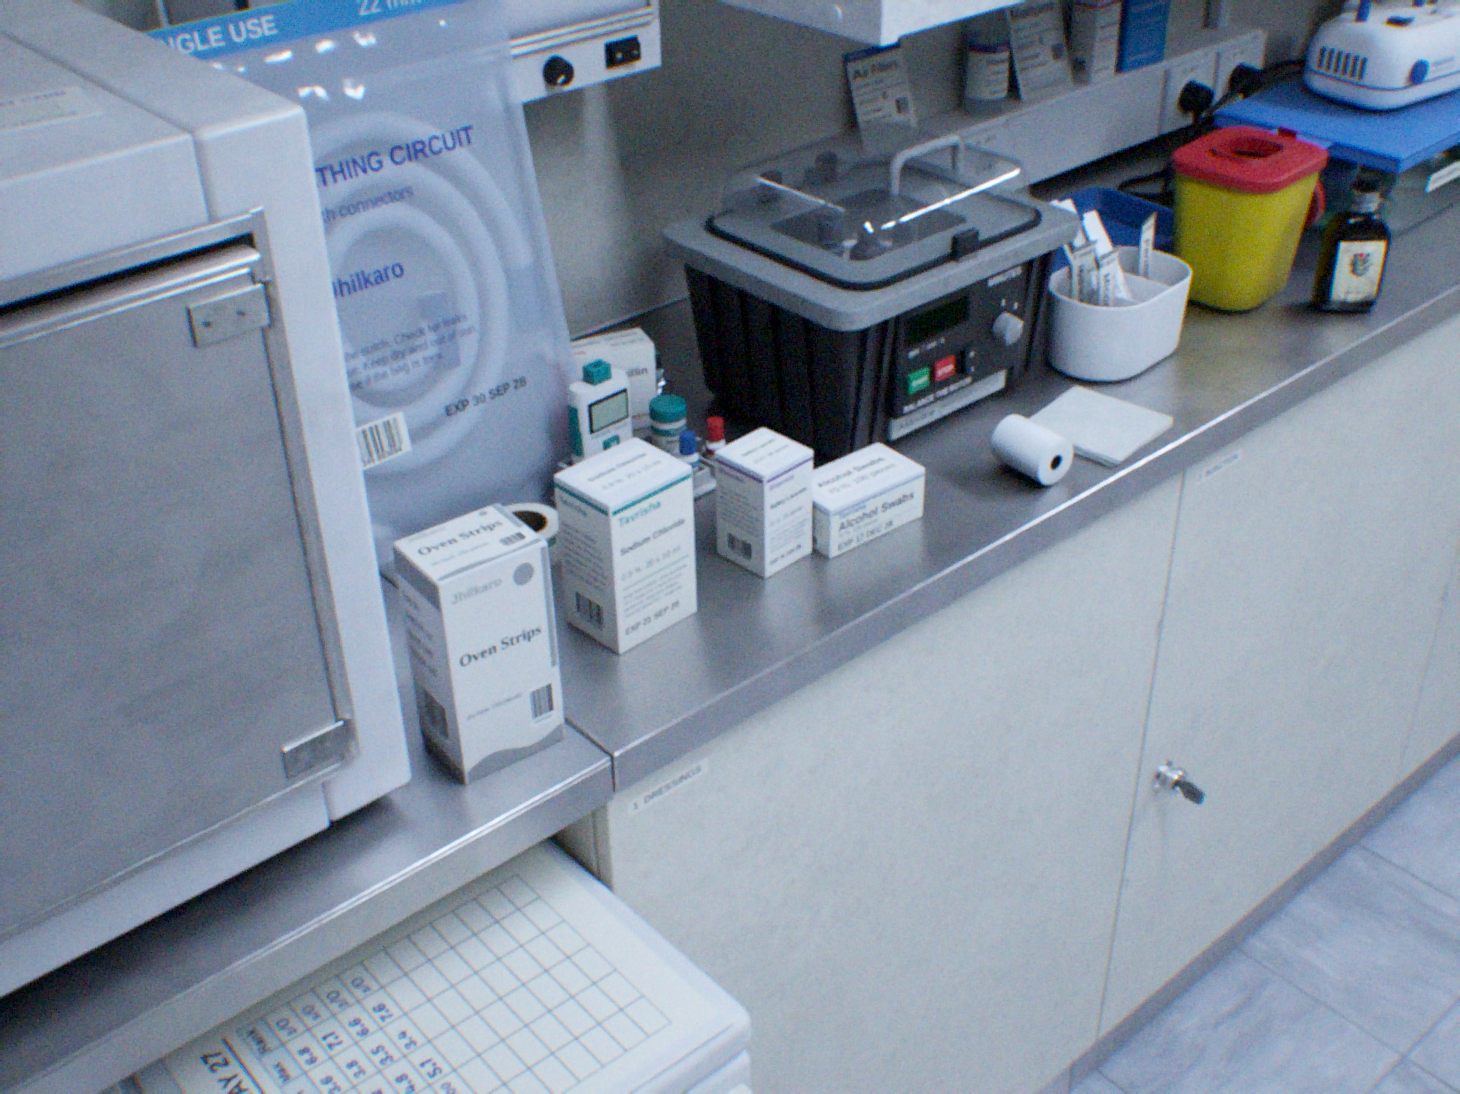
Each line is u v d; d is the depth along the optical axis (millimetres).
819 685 1256
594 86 1547
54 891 871
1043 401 1518
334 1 1182
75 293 771
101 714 847
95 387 772
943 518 1348
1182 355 1592
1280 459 1632
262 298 810
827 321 1315
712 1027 1059
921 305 1367
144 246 777
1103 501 1401
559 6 1343
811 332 1358
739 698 1170
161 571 836
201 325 794
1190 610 1632
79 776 853
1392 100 1815
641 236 1661
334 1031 1060
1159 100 2054
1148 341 1540
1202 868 1931
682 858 1228
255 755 925
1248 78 1893
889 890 1455
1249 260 1630
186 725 885
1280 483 1654
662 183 1651
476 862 1054
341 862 1021
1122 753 1660
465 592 1008
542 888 1166
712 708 1154
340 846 1033
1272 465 1625
